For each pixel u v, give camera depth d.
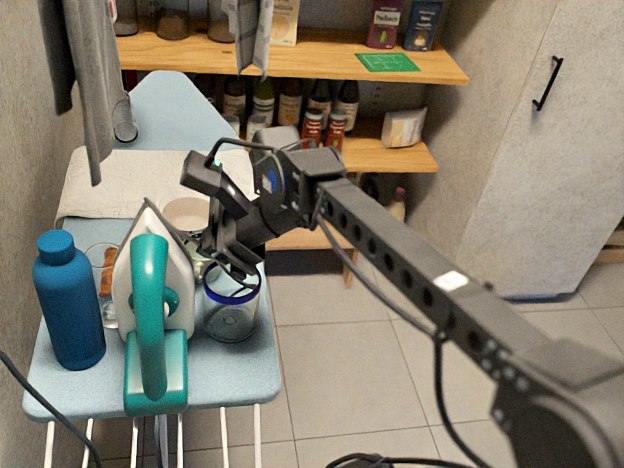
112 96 0.799
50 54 0.556
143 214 0.668
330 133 1.867
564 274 2.131
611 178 1.818
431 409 1.840
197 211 1.041
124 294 0.723
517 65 1.553
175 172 1.162
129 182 1.116
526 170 1.725
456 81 1.740
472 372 1.979
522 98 1.537
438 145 2.053
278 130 0.666
